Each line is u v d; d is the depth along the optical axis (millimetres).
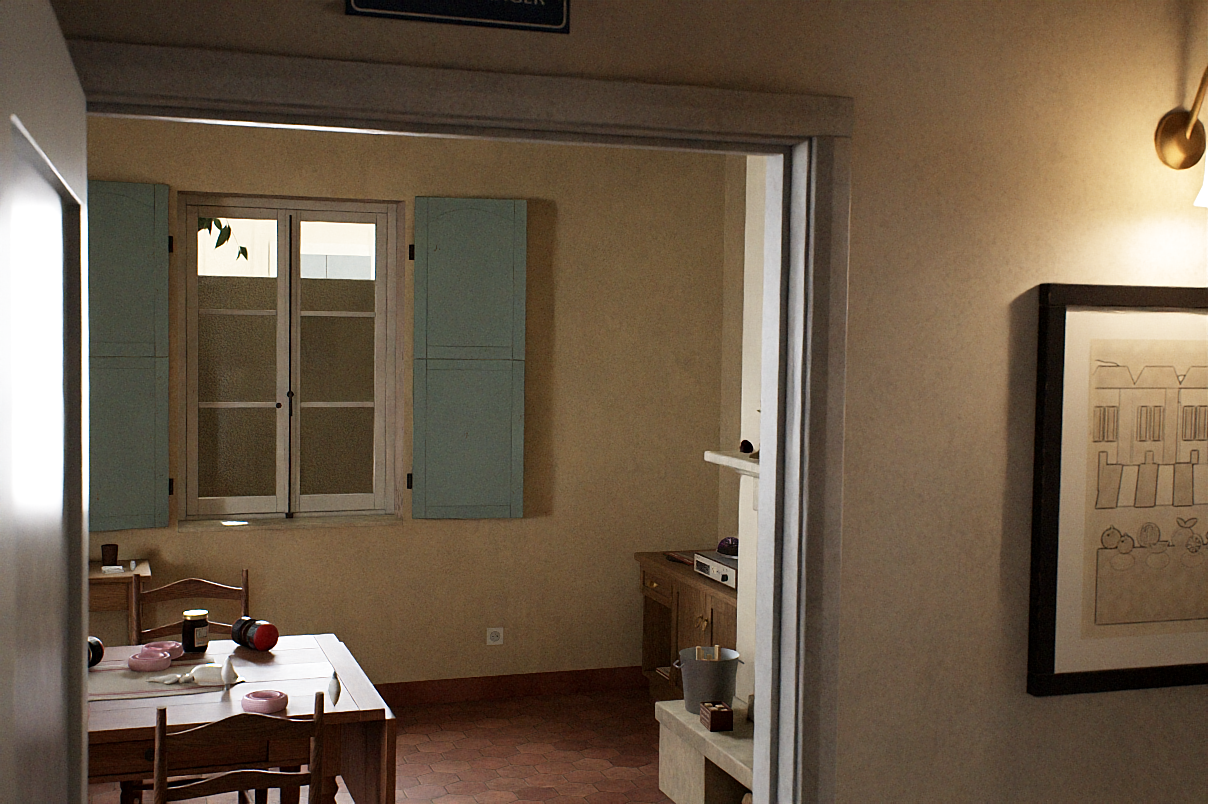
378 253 6759
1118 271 1977
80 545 1453
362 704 3917
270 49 1592
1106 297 1944
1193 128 1976
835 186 1814
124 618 6289
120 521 6191
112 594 5909
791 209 1855
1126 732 2025
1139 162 1978
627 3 1725
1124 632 1993
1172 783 2056
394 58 1637
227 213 6526
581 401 6919
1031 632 1953
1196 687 2061
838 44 1819
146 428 6228
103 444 6139
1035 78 1917
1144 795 2041
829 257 1817
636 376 7005
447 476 6670
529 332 6815
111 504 6170
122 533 6266
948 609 1920
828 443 1831
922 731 1917
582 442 6933
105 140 6153
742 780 4803
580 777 5703
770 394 1888
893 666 1897
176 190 6258
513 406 6703
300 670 4281
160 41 1555
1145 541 1996
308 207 6642
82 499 1451
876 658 1888
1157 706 2040
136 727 3677
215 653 4481
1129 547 1988
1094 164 1955
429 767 5801
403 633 6698
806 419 1829
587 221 6878
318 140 6443
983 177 1899
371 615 6644
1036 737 1977
